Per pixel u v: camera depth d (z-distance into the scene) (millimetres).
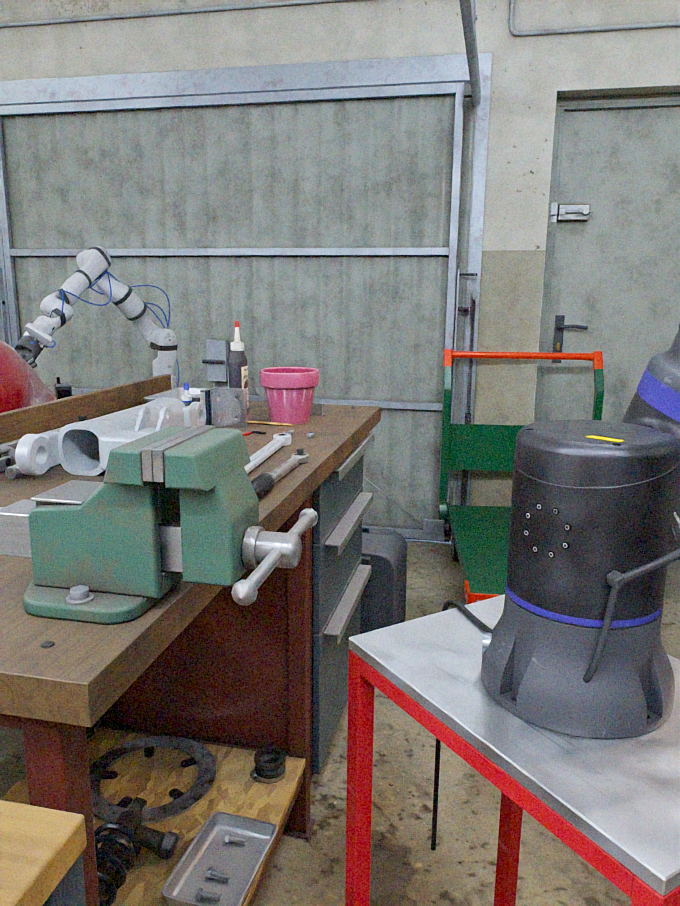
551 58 2953
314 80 3168
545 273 3251
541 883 1480
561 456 668
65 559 704
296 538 688
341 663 1809
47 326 2404
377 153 3187
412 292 3276
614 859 565
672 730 704
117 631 661
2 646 631
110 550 690
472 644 874
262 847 1303
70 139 3477
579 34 2913
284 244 3363
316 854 1551
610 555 668
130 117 3391
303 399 1691
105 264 2668
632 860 547
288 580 1476
